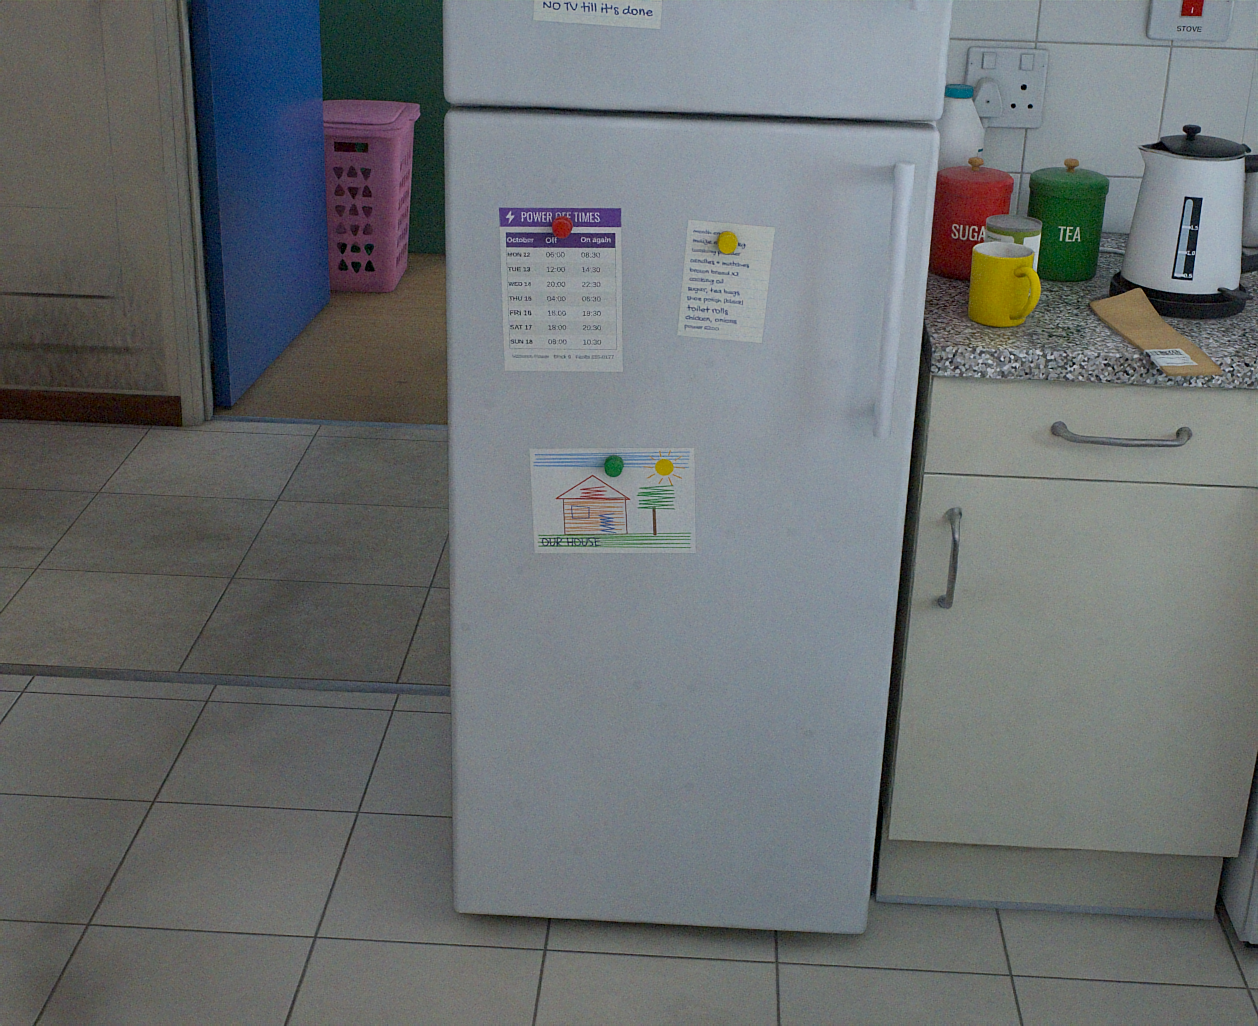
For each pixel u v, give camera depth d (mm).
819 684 2493
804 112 2198
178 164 4288
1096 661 2550
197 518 4032
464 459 2394
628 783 2569
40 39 4197
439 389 4827
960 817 2658
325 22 5737
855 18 2151
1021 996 2598
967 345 2365
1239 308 2515
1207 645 2531
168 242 4367
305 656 3465
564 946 2676
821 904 2630
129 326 4454
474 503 2417
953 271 2633
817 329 2300
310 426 4558
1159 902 2772
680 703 2516
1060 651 2547
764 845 2597
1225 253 2481
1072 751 2606
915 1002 2580
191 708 3276
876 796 2559
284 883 2801
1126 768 2612
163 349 4472
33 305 4446
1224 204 2458
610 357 2328
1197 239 2466
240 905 2747
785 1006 2565
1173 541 2474
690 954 2667
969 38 2794
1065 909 2783
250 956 2636
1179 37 2768
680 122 2214
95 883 2788
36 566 3791
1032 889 2775
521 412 2364
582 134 2221
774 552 2421
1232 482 2437
